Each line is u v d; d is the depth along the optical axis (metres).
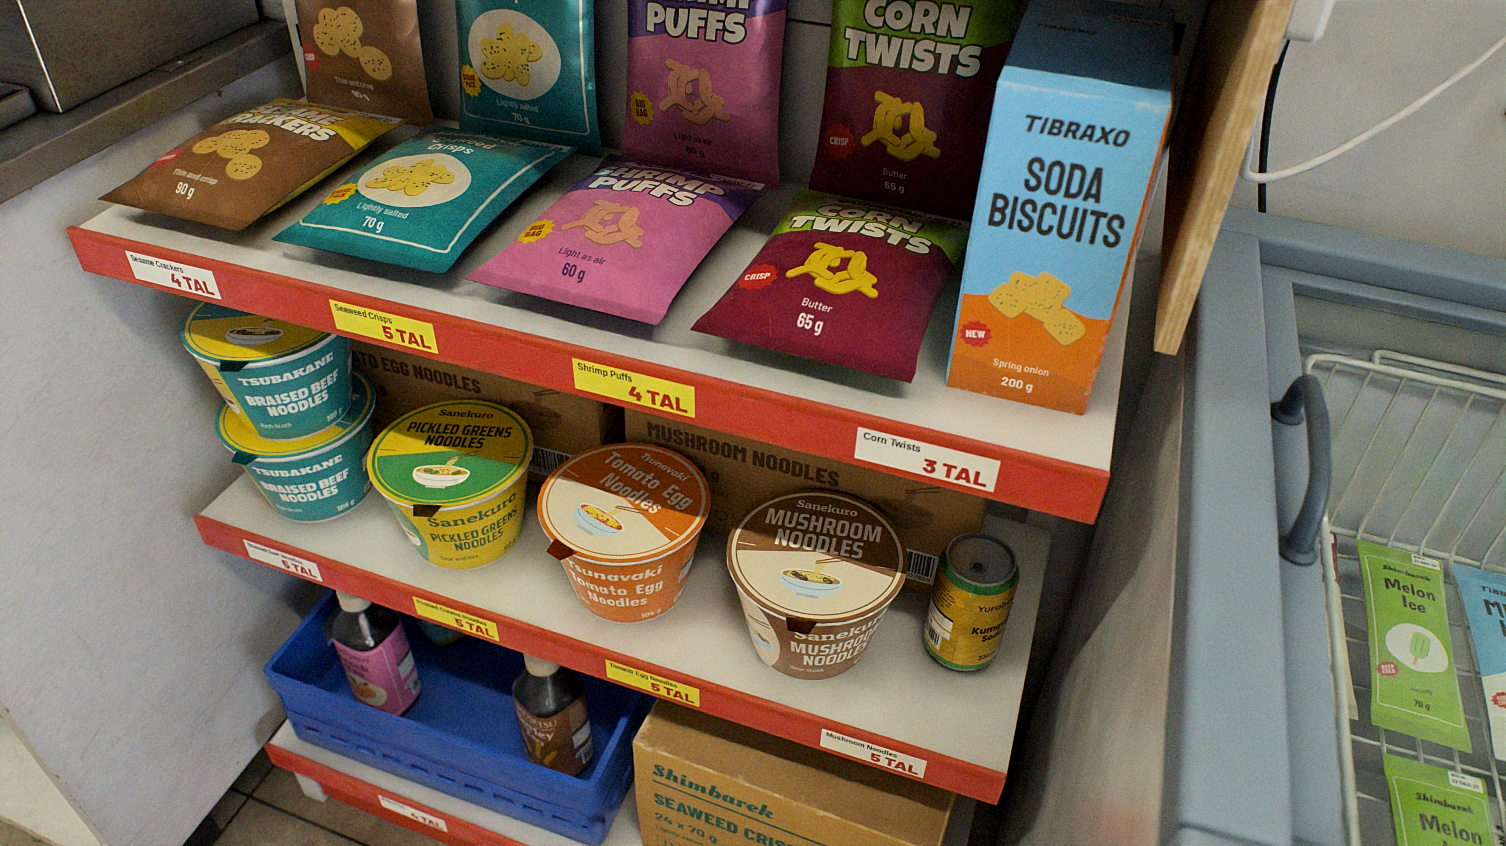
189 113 0.917
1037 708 1.113
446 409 0.963
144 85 0.865
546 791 1.048
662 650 0.883
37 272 0.809
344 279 0.738
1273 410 0.603
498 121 0.908
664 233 0.713
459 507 0.866
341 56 0.911
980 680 0.864
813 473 0.895
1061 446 0.609
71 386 0.866
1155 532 0.612
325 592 1.289
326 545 0.969
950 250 0.725
